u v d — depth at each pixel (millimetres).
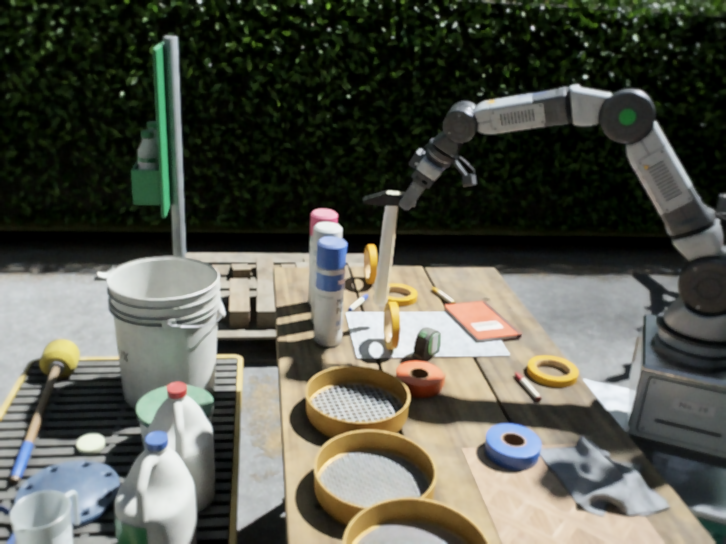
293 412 1374
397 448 1249
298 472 1209
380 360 1583
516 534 1100
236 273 3611
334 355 1591
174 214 2266
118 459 1783
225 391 2108
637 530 1124
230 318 3107
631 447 1332
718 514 1320
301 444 1281
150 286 2093
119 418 1951
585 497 1165
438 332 1589
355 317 1767
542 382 1526
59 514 1465
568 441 1338
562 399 1475
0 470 1719
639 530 1124
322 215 1715
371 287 1955
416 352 1576
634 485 1186
